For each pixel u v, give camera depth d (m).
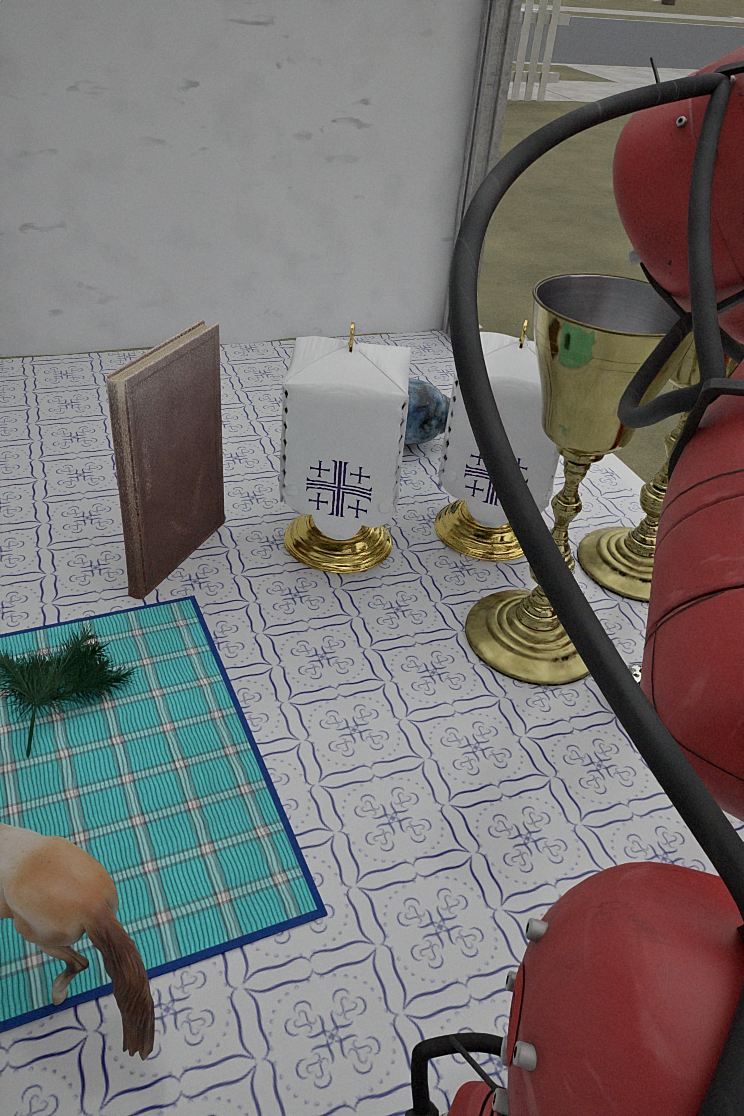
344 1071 0.533
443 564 0.964
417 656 0.840
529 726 0.777
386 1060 0.540
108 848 0.642
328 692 0.792
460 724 0.773
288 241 1.344
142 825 0.660
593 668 0.156
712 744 0.186
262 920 0.606
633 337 0.618
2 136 1.132
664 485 0.914
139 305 1.326
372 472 0.850
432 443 1.187
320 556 0.937
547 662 0.827
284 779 0.709
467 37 1.254
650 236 0.326
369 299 1.447
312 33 1.187
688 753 0.193
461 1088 0.301
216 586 0.902
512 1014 0.162
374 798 0.700
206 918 0.604
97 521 0.979
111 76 1.137
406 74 1.257
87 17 1.091
